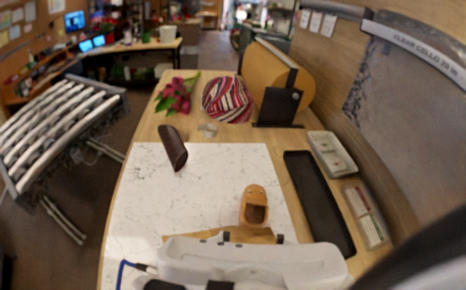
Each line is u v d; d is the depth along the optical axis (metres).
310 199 0.423
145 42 2.145
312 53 0.752
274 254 0.159
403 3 0.230
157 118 0.616
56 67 1.513
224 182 0.446
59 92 0.993
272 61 0.622
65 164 0.710
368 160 0.459
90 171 1.375
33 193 0.484
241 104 0.590
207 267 0.123
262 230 0.307
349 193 0.428
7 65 0.755
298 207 0.407
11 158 0.468
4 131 0.575
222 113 0.620
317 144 0.580
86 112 0.870
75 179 1.265
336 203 0.393
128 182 0.402
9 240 0.492
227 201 0.405
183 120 0.623
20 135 0.595
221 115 0.626
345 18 0.488
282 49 2.728
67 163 0.722
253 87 0.746
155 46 2.089
